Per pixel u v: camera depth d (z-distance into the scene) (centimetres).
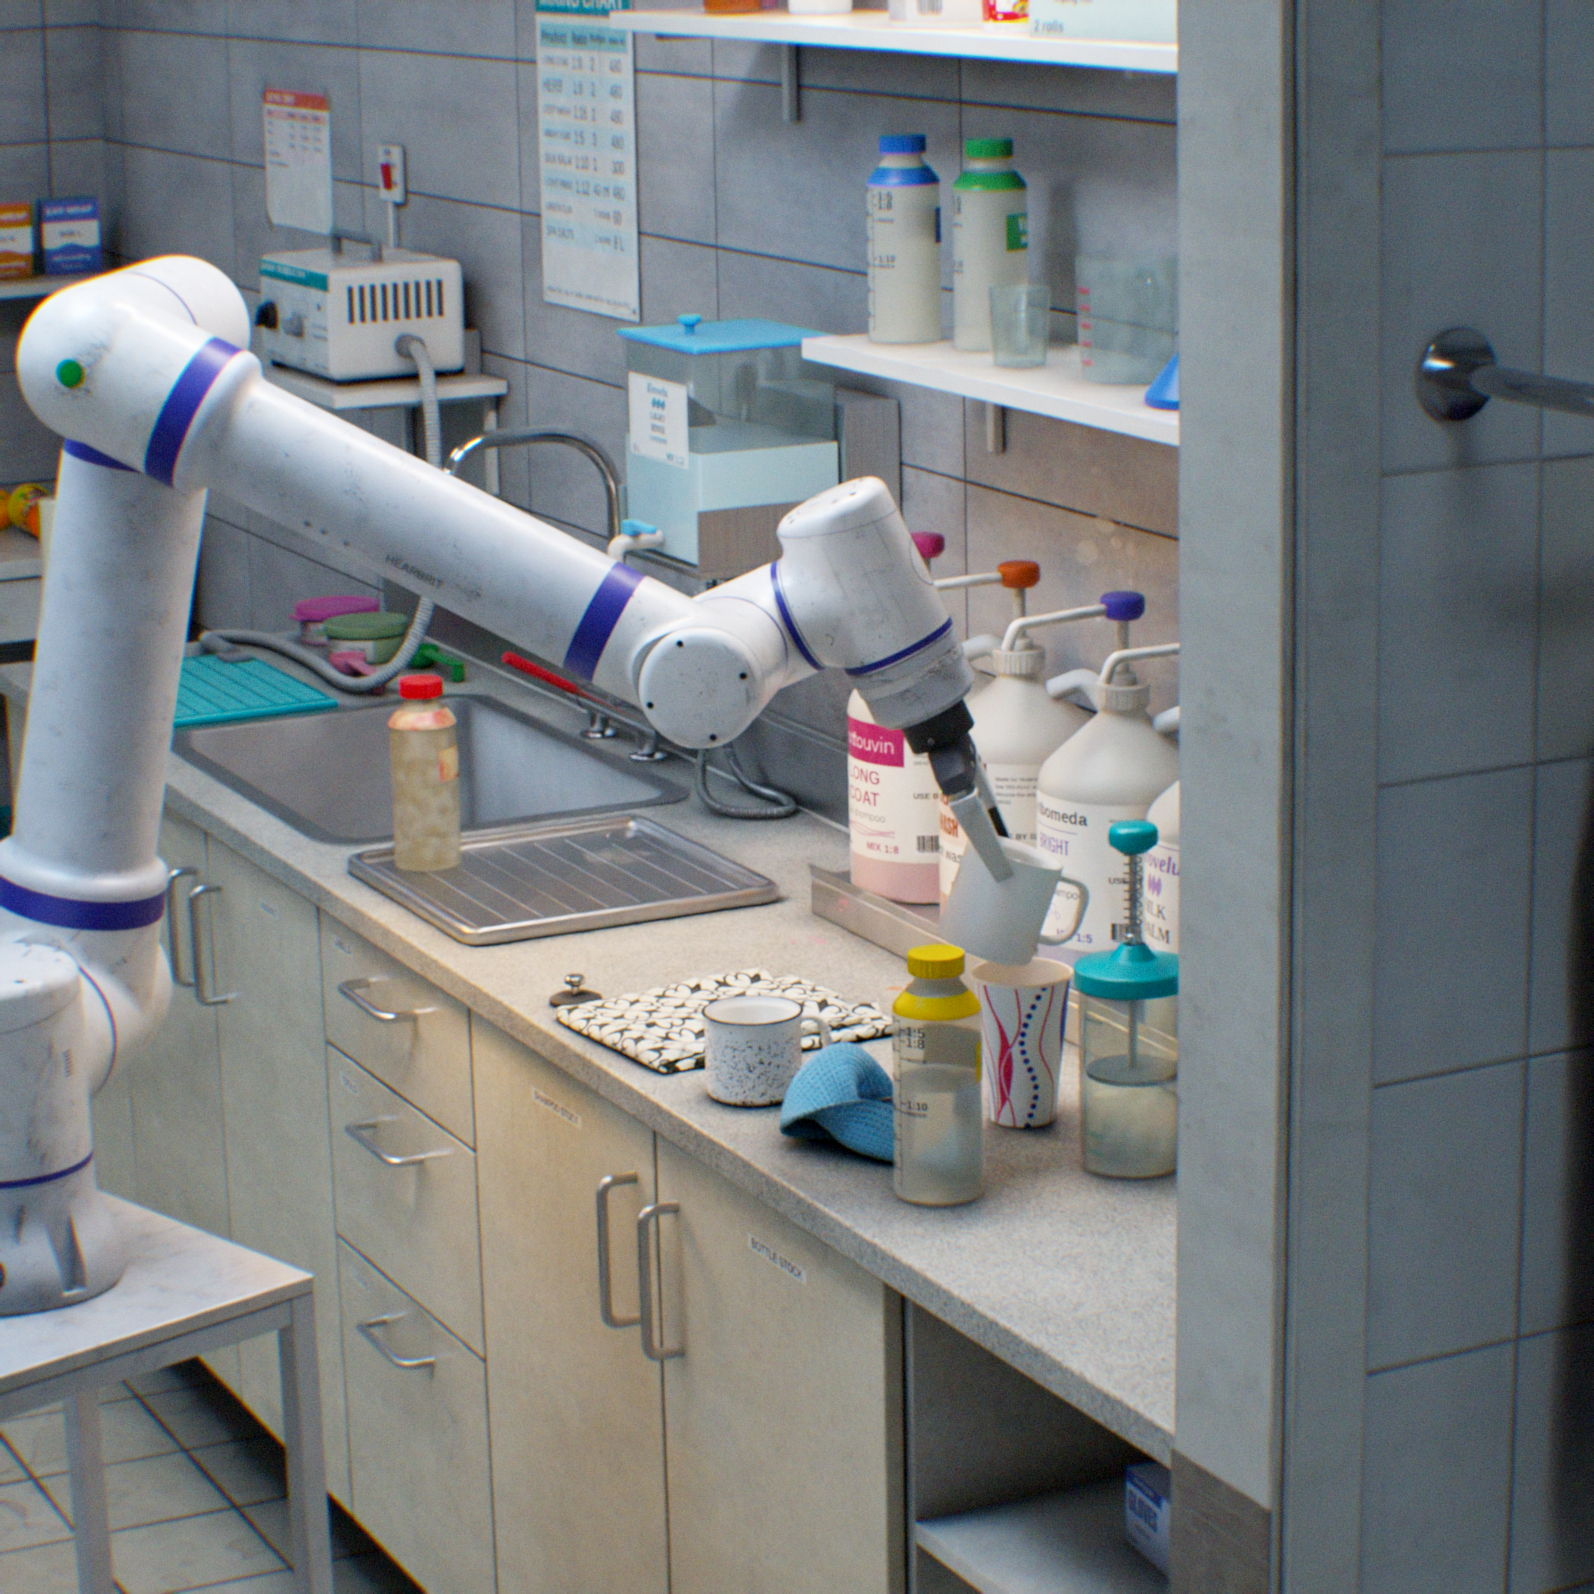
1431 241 242.3
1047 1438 328.3
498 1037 390.6
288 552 616.6
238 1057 470.6
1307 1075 249.5
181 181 644.1
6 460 686.1
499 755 510.3
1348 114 236.2
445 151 536.3
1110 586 390.8
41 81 674.6
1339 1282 254.2
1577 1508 269.6
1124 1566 314.4
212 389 315.5
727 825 449.3
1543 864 256.3
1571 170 246.1
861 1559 329.5
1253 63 237.5
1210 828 253.5
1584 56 244.8
